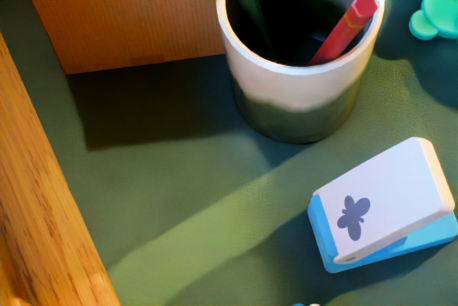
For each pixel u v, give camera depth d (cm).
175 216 51.0
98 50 52.4
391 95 53.4
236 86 49.1
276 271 49.6
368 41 43.6
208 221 50.8
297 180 51.6
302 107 47.0
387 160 45.4
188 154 52.5
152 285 49.6
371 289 49.0
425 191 43.9
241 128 53.0
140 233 50.7
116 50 52.6
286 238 50.3
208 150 52.5
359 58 44.1
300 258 49.8
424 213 43.7
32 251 50.6
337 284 49.1
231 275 49.6
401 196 44.6
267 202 51.1
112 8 48.4
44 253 50.6
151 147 52.7
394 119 52.7
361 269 49.4
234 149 52.5
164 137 52.9
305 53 54.1
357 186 46.5
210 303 49.0
